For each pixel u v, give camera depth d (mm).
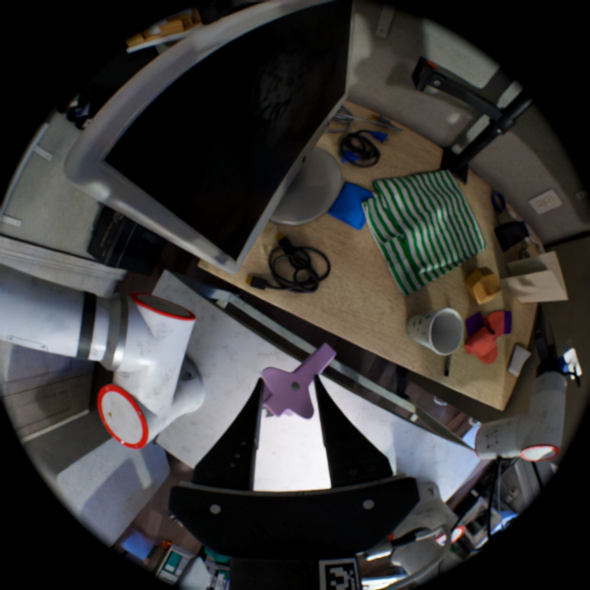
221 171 186
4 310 86
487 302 430
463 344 425
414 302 429
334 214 434
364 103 456
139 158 99
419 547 196
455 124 357
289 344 1159
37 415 554
